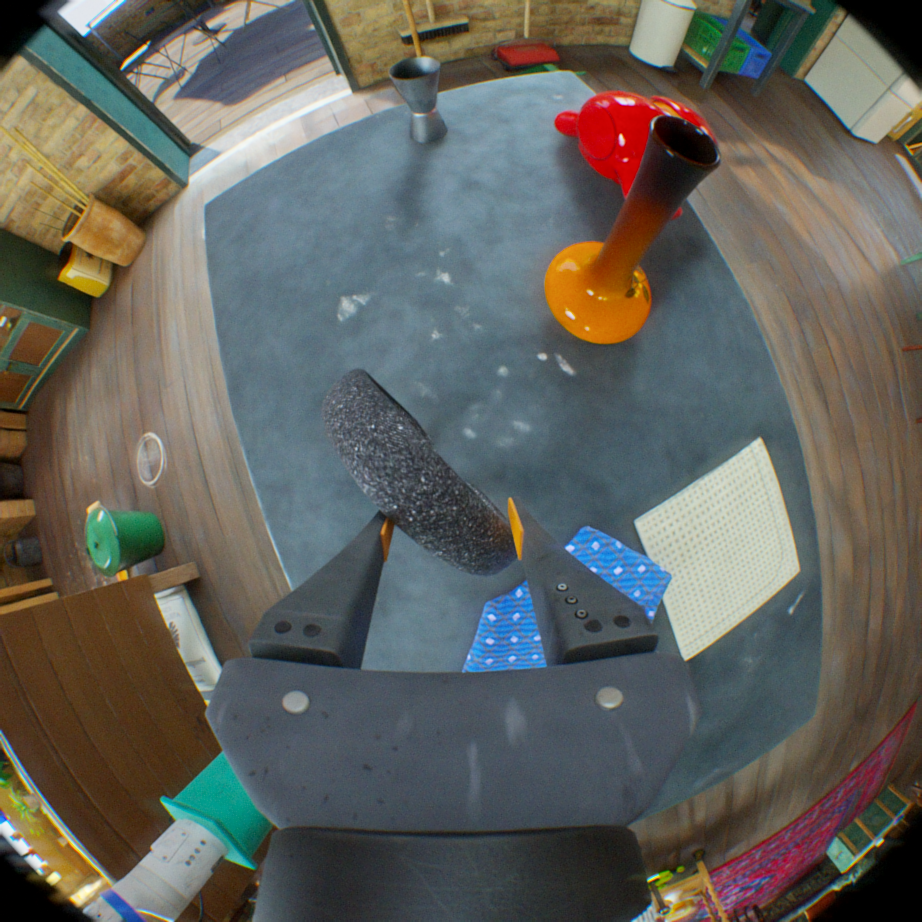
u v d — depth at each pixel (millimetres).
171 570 1022
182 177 1182
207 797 324
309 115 1187
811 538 256
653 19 715
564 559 117
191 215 1227
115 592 736
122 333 1244
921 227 768
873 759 702
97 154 720
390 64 1063
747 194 989
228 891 379
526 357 291
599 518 282
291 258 315
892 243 852
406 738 56
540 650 275
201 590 1156
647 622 83
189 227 1223
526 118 297
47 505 1304
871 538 889
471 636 289
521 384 291
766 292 983
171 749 625
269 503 309
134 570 1199
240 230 324
